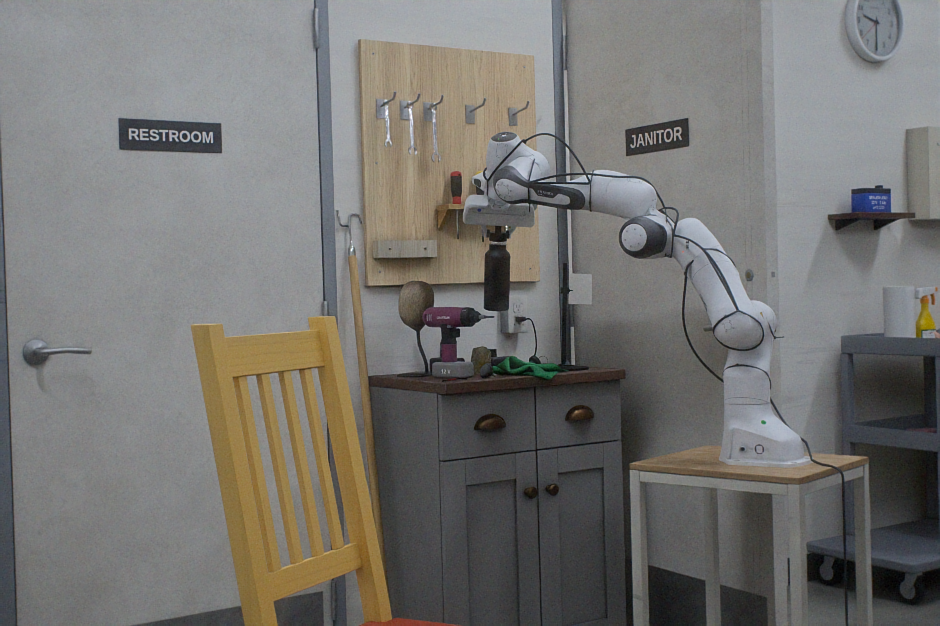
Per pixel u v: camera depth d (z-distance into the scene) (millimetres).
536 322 3996
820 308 4732
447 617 3338
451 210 3791
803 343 4680
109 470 3238
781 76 4616
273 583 2275
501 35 3922
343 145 3614
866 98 4877
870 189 4727
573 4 4013
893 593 4478
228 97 3419
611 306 3898
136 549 3277
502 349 3922
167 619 3322
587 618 3611
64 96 3176
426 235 3743
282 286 3507
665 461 3094
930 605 4306
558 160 4040
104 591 3231
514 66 3922
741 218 3404
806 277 4690
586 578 3609
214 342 2239
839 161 4791
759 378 3027
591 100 3949
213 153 3395
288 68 3518
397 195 3688
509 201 3299
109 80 3239
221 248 3407
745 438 3014
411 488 3467
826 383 4750
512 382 3424
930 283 5093
